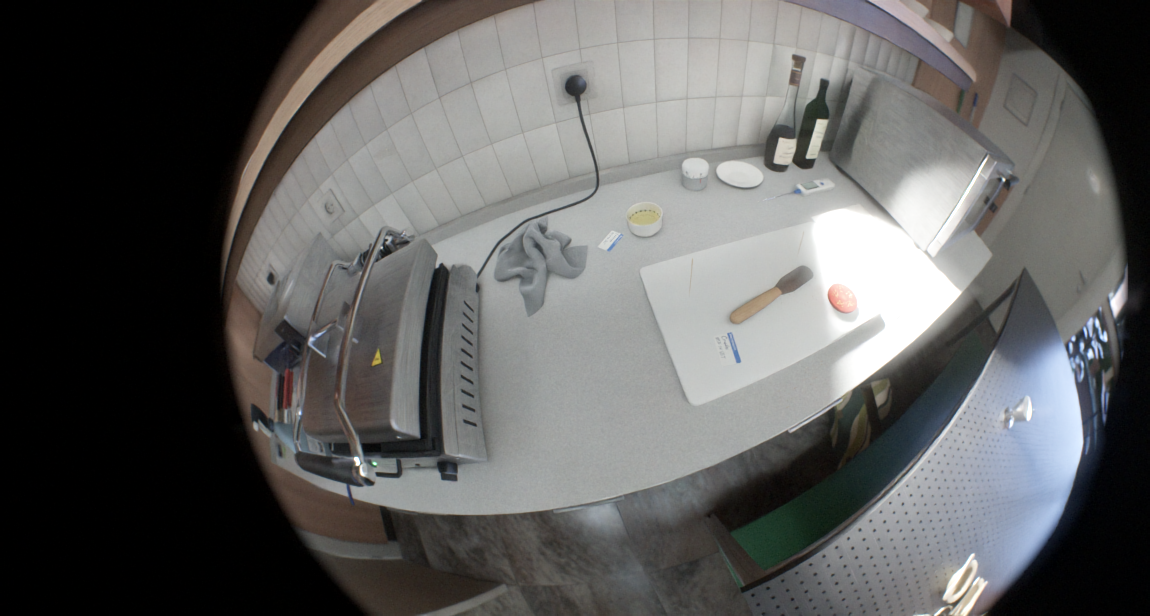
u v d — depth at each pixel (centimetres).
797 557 28.9
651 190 64.5
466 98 37.0
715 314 43.9
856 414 97.1
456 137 42.1
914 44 29.9
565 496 28.5
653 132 60.7
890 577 18.3
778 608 20.0
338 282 33.8
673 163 68.3
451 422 24.7
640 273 48.6
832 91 63.2
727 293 46.2
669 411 36.2
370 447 19.6
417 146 37.9
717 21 42.1
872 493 66.6
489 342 41.5
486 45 30.9
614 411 36.1
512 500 27.0
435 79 30.4
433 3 10.8
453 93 34.9
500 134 46.5
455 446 23.3
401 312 22.3
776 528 64.8
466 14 14.5
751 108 62.8
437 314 30.5
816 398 36.5
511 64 36.6
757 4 39.5
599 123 54.2
